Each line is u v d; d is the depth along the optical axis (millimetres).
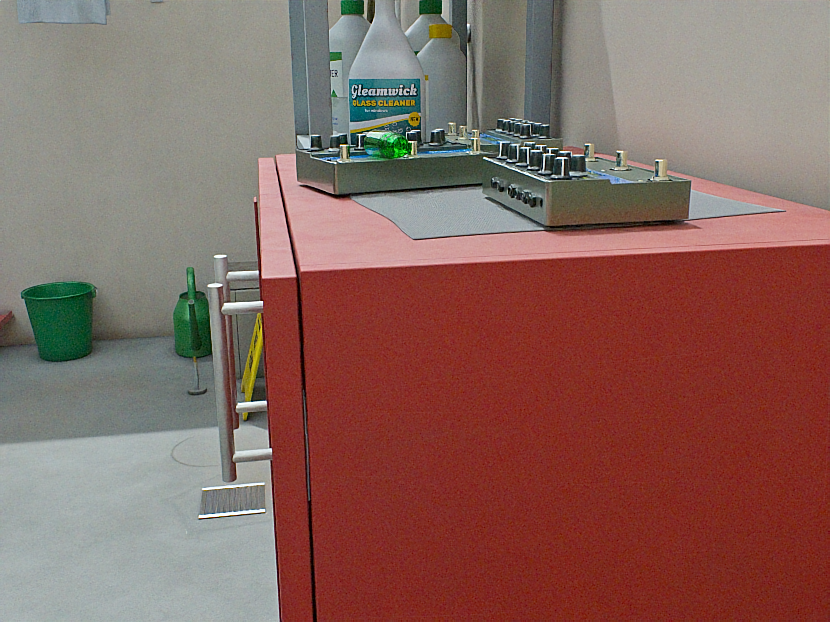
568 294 470
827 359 508
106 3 2835
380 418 470
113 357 3126
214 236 3298
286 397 459
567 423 490
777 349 501
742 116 712
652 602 533
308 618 497
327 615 497
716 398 503
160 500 2094
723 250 479
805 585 550
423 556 497
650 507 515
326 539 484
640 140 903
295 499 476
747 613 548
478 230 535
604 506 509
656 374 492
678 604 537
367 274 447
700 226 543
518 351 473
